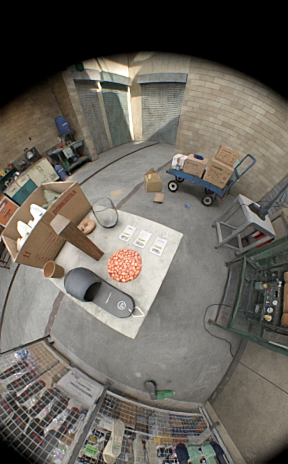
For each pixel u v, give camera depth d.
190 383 0.778
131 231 0.340
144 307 0.284
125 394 0.734
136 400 0.699
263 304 0.540
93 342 0.894
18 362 0.329
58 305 0.971
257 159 0.615
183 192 1.443
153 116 1.462
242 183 1.178
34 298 0.970
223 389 0.639
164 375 0.817
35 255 0.223
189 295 1.036
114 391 0.736
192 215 1.302
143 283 0.301
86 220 0.326
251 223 0.579
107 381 0.767
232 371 0.721
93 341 0.897
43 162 0.875
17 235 0.271
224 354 0.859
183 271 1.096
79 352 0.850
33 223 0.231
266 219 0.590
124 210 1.298
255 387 0.368
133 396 0.729
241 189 1.300
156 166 1.716
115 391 0.737
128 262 0.306
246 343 0.792
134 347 0.900
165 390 0.759
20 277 1.033
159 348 0.901
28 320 0.882
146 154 1.986
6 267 0.986
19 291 0.975
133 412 0.528
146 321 0.969
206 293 1.041
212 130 0.606
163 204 1.339
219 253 1.164
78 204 0.296
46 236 0.238
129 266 0.302
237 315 0.899
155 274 0.307
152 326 0.958
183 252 1.150
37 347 0.653
